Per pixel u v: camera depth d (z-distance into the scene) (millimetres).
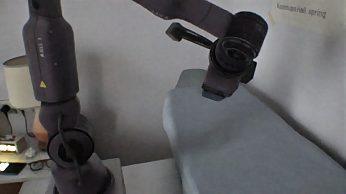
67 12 1043
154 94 1285
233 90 373
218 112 788
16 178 897
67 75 361
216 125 716
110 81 1211
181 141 646
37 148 1080
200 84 1016
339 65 562
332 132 605
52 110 376
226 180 508
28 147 1087
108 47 1142
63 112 384
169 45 1194
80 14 1057
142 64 1207
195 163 560
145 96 1280
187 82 1041
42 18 321
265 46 913
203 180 509
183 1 280
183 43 1203
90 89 1208
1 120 1182
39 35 322
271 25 852
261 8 907
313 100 671
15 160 997
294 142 619
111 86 1223
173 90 957
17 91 883
